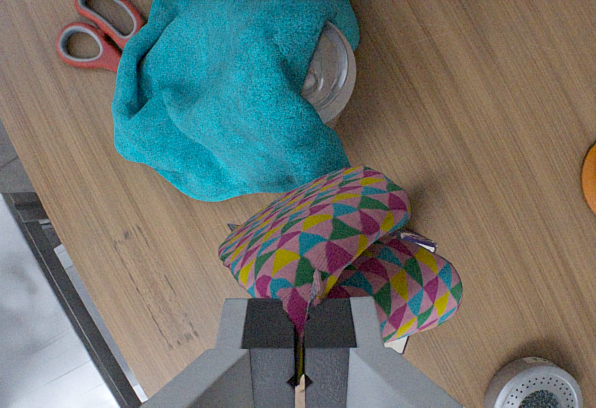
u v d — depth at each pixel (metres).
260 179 0.351
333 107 0.262
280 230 0.135
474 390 0.421
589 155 0.406
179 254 0.425
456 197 0.416
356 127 0.417
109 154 0.424
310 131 0.245
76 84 0.423
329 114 0.264
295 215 0.143
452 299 0.157
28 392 0.540
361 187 0.149
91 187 0.425
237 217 0.422
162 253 0.425
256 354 0.089
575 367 0.418
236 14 0.279
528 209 0.415
